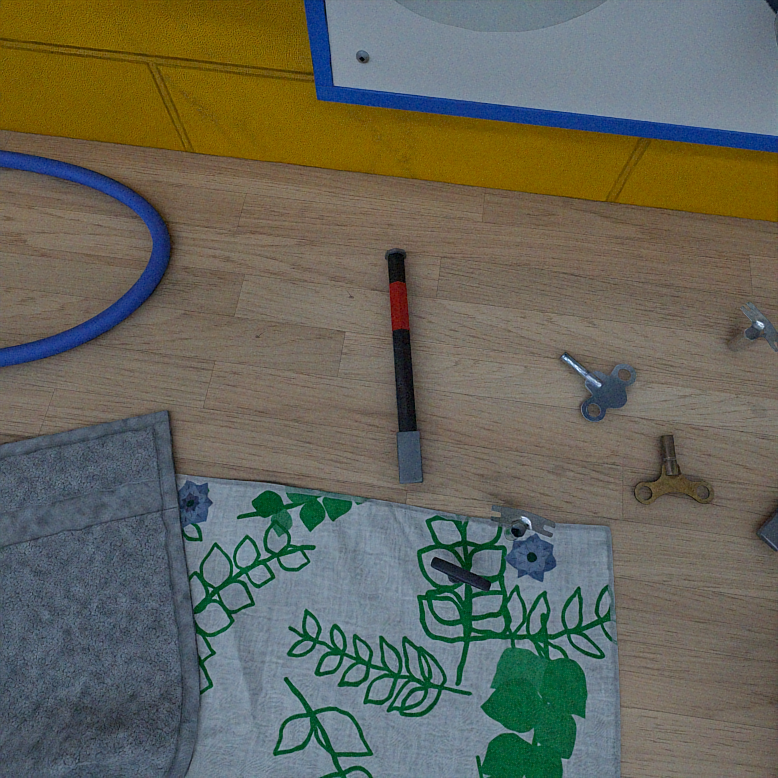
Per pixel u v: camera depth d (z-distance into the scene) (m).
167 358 0.479
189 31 0.427
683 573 0.424
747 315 0.459
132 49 0.450
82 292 0.499
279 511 0.433
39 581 0.414
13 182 0.537
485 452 0.454
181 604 0.409
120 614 0.407
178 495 0.439
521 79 0.405
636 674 0.401
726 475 0.449
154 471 0.441
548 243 0.519
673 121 0.421
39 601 0.409
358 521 0.434
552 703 0.394
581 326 0.491
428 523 0.434
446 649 0.405
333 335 0.487
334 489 0.443
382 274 0.507
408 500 0.441
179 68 0.461
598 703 0.394
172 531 0.426
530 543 0.429
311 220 0.525
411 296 0.500
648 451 0.455
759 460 0.453
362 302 0.497
